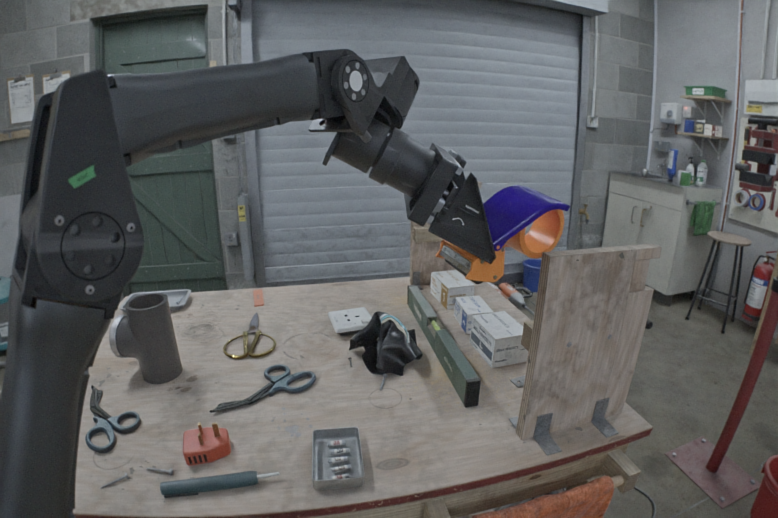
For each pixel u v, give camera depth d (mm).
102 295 202
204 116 254
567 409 551
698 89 2476
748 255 2392
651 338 2333
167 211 2778
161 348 646
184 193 2772
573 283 486
